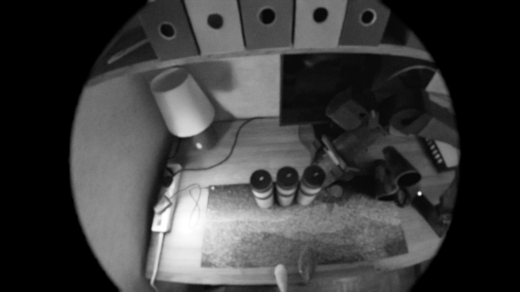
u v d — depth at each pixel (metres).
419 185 0.625
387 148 0.583
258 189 0.451
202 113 0.574
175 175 0.657
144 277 0.543
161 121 0.746
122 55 0.336
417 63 0.438
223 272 0.528
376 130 0.333
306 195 0.523
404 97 0.274
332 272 0.509
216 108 0.796
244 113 0.831
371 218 0.579
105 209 0.431
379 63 0.451
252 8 0.230
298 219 0.597
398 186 0.506
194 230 0.599
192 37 0.262
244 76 0.655
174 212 0.635
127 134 0.541
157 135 0.713
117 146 0.496
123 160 0.519
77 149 0.349
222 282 0.514
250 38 0.271
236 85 0.690
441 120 0.246
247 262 0.538
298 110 0.611
